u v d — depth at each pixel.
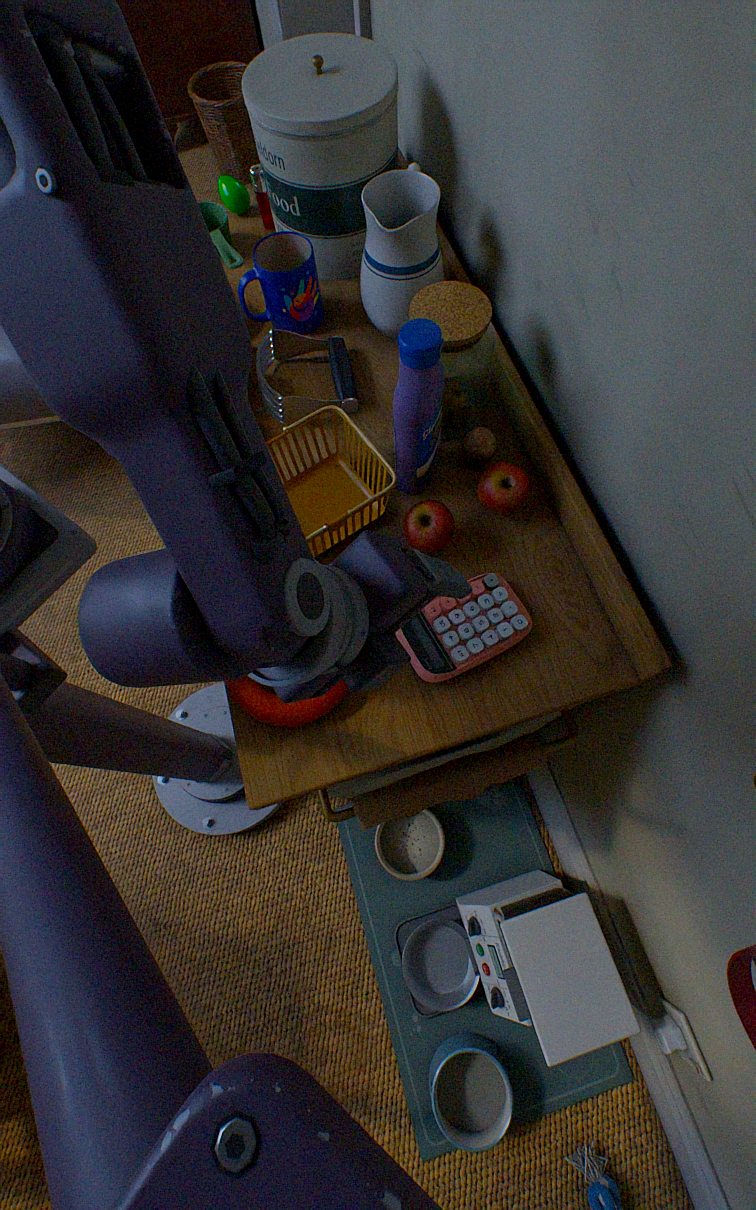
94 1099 0.084
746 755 0.496
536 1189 1.018
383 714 0.574
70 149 0.117
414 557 0.344
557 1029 0.810
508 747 0.656
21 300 0.135
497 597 0.592
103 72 0.133
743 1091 0.705
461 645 0.577
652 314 0.445
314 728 0.571
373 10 0.852
